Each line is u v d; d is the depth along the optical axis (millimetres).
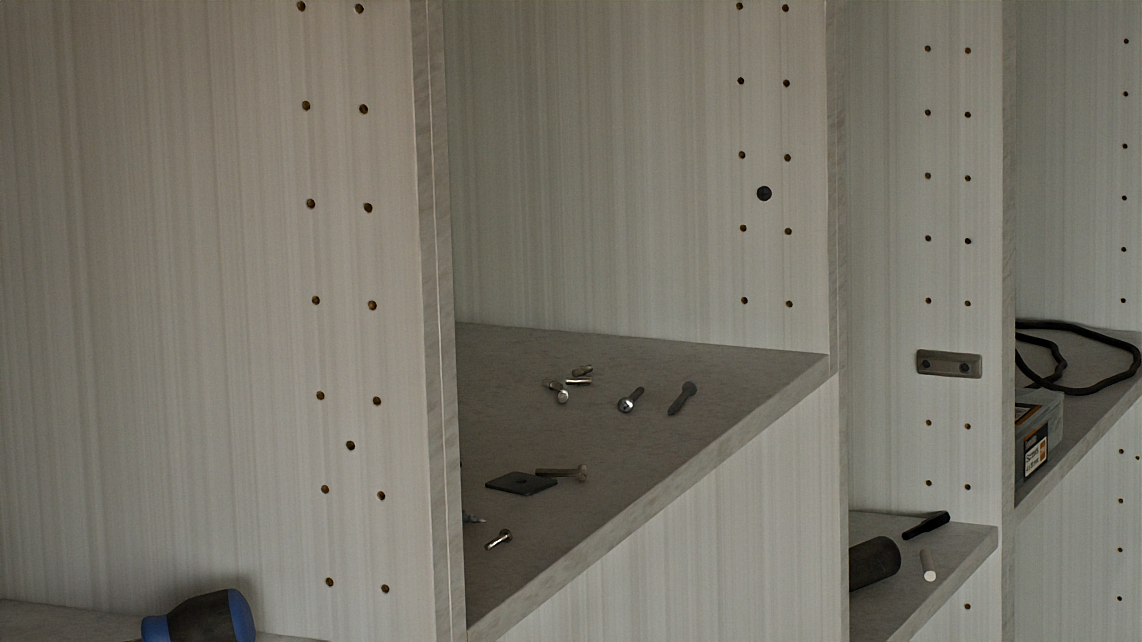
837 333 2273
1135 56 3161
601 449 2065
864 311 2679
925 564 2568
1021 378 3081
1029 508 2757
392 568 1728
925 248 2645
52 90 1741
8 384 1796
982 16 2581
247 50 1689
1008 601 2710
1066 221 3227
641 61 2264
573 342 2306
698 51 2246
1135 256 3207
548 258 2328
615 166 2290
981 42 2587
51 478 1800
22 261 1774
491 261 2346
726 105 2247
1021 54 3205
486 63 2311
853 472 2716
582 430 2105
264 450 1742
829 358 2262
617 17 2263
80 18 1724
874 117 2636
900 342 2673
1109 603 3303
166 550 1781
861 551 2535
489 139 2324
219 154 1710
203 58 1700
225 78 1698
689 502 2350
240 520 1758
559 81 2292
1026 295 3261
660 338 2308
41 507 1807
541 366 2250
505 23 2298
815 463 2304
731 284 2277
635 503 1963
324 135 1683
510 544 1895
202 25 1696
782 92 2229
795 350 2270
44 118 1747
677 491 2023
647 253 2296
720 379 2207
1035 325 3239
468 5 2306
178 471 1766
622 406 2138
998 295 2630
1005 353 2649
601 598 2396
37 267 1771
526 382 2214
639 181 2286
